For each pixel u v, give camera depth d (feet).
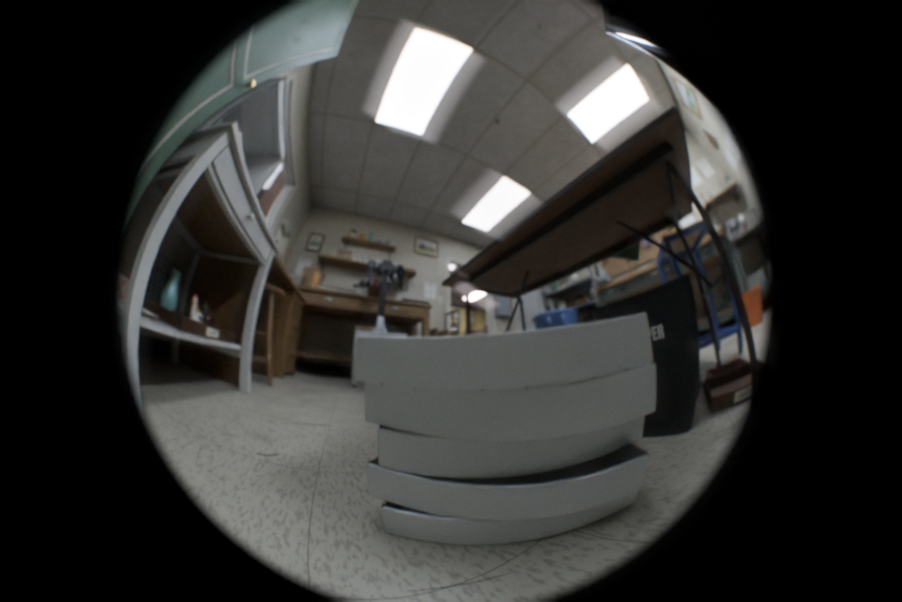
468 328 3.626
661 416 0.587
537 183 7.830
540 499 0.343
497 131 5.564
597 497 0.261
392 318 7.645
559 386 0.492
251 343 1.906
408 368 0.637
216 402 0.853
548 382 0.497
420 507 0.431
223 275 1.974
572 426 0.427
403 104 4.501
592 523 0.214
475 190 8.629
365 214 9.997
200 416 0.454
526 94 3.899
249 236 1.619
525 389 0.528
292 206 6.187
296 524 0.210
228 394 1.217
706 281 0.729
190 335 0.704
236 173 0.951
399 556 0.218
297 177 5.660
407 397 0.646
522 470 0.465
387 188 8.363
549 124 4.846
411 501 0.449
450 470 0.510
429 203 9.508
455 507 0.407
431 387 0.593
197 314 0.985
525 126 5.166
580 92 3.145
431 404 0.610
